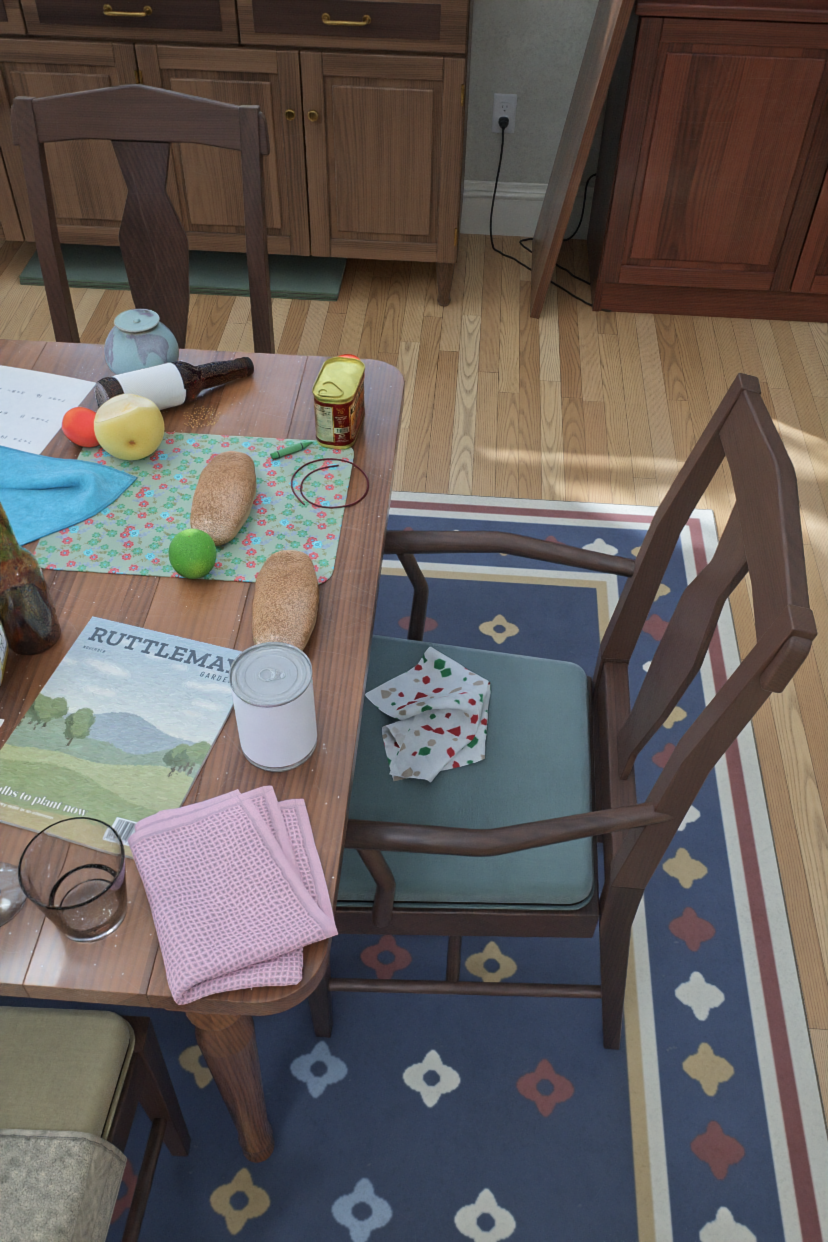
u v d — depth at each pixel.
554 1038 1.654
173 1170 1.517
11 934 0.952
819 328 3.098
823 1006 1.702
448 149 2.775
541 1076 1.614
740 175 2.799
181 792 1.052
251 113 1.702
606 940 1.384
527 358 2.967
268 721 1.014
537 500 2.540
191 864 0.977
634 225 2.928
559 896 1.323
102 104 1.708
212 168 2.861
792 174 2.787
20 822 1.026
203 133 1.725
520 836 1.144
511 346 3.008
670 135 2.738
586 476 2.614
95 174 2.898
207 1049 1.190
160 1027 1.657
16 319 3.067
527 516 2.500
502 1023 1.669
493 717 1.498
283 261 3.261
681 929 1.784
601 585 2.345
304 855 1.003
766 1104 1.591
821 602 2.326
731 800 1.962
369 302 3.160
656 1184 1.513
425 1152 1.538
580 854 1.349
